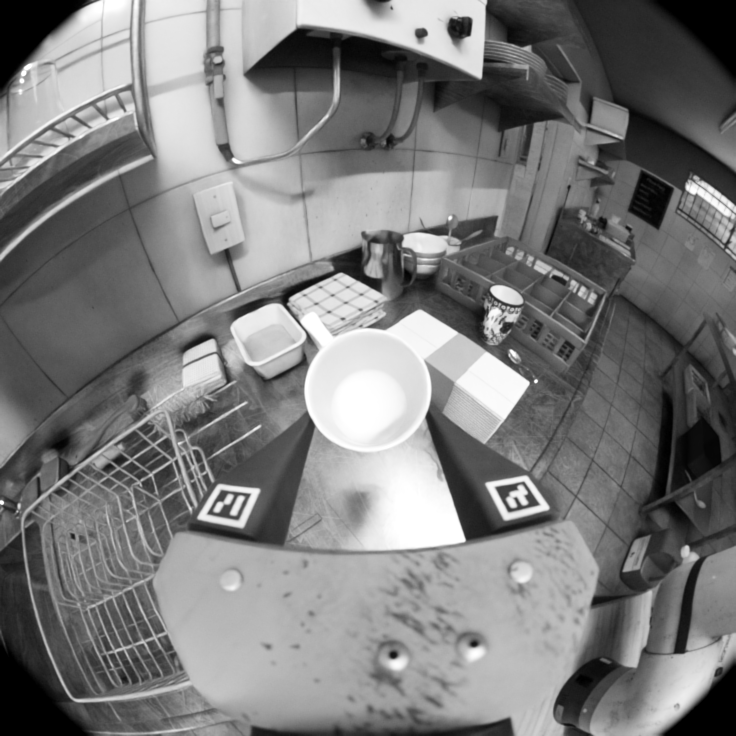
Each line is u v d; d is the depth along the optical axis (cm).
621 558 74.8
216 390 44.8
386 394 23.6
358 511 32.2
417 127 47.9
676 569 11.8
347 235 59.4
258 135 31.2
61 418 28.2
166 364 44.8
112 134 6.9
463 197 76.6
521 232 173.9
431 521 31.2
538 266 84.8
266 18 10.2
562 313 58.7
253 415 42.1
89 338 29.6
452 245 71.1
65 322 24.2
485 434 36.7
